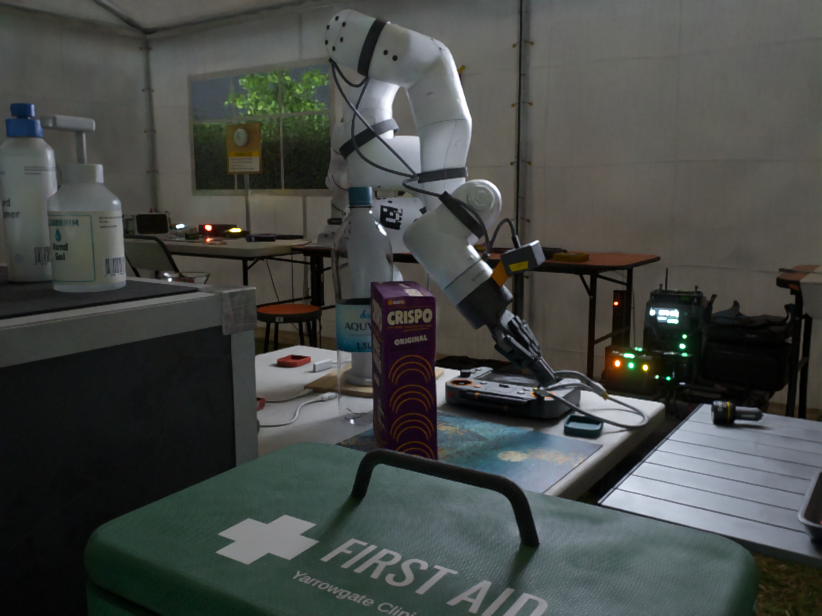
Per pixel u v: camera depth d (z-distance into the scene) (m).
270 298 4.898
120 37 5.121
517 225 3.761
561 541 0.409
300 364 1.420
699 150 3.246
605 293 3.572
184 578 0.373
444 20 3.885
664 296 2.906
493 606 0.344
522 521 0.403
